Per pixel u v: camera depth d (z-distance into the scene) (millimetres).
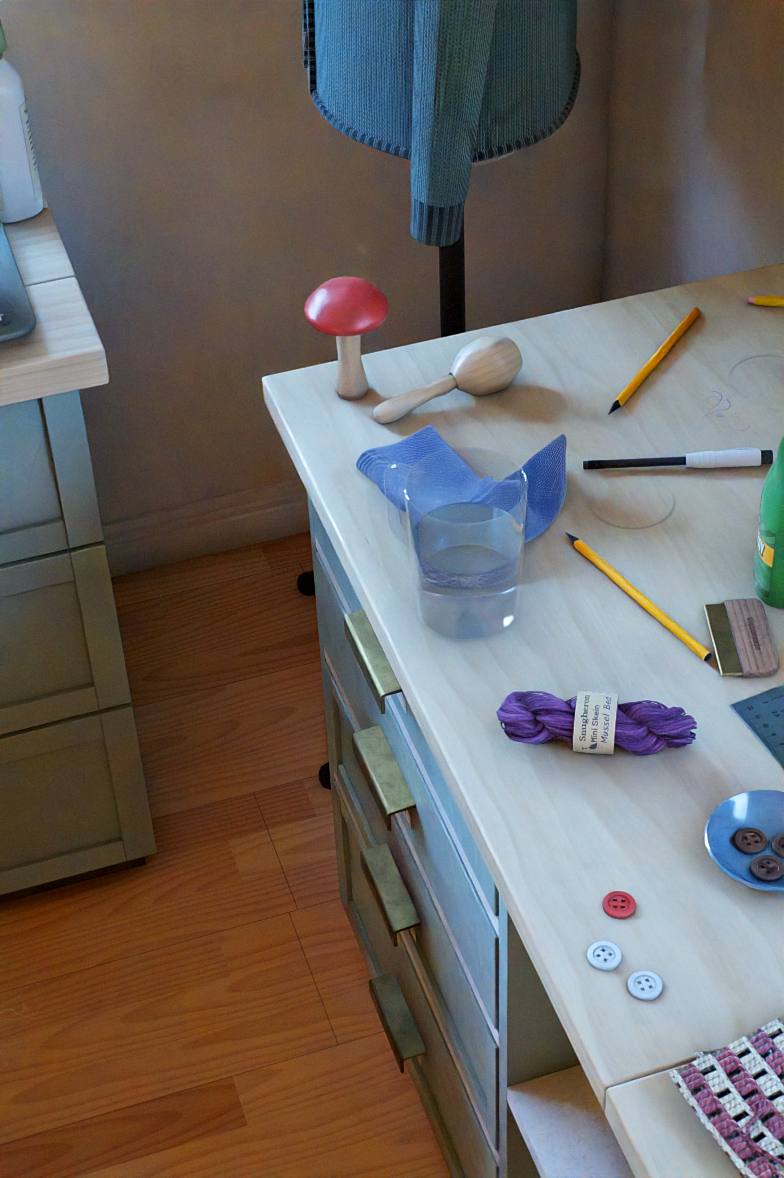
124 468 2695
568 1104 1641
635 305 1855
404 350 1816
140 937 2327
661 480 1668
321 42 1977
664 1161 1201
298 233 2550
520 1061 1640
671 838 1385
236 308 2591
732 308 1846
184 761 2529
